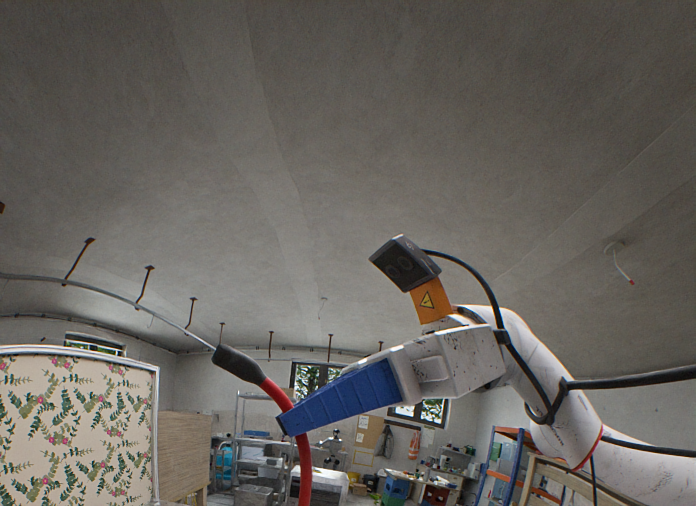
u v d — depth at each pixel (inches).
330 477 105.74
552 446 4.41
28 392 13.09
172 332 153.32
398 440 188.66
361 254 49.57
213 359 4.23
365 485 193.50
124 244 35.64
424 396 4.13
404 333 111.44
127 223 21.73
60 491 20.32
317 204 24.01
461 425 166.22
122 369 24.97
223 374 207.13
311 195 19.14
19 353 9.72
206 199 20.67
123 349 145.84
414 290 4.09
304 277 76.05
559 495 59.96
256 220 36.57
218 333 160.95
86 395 20.84
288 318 126.50
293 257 60.69
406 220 18.30
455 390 3.22
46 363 13.85
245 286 88.68
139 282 71.71
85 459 23.23
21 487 15.03
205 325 143.27
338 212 26.52
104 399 23.75
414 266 3.12
